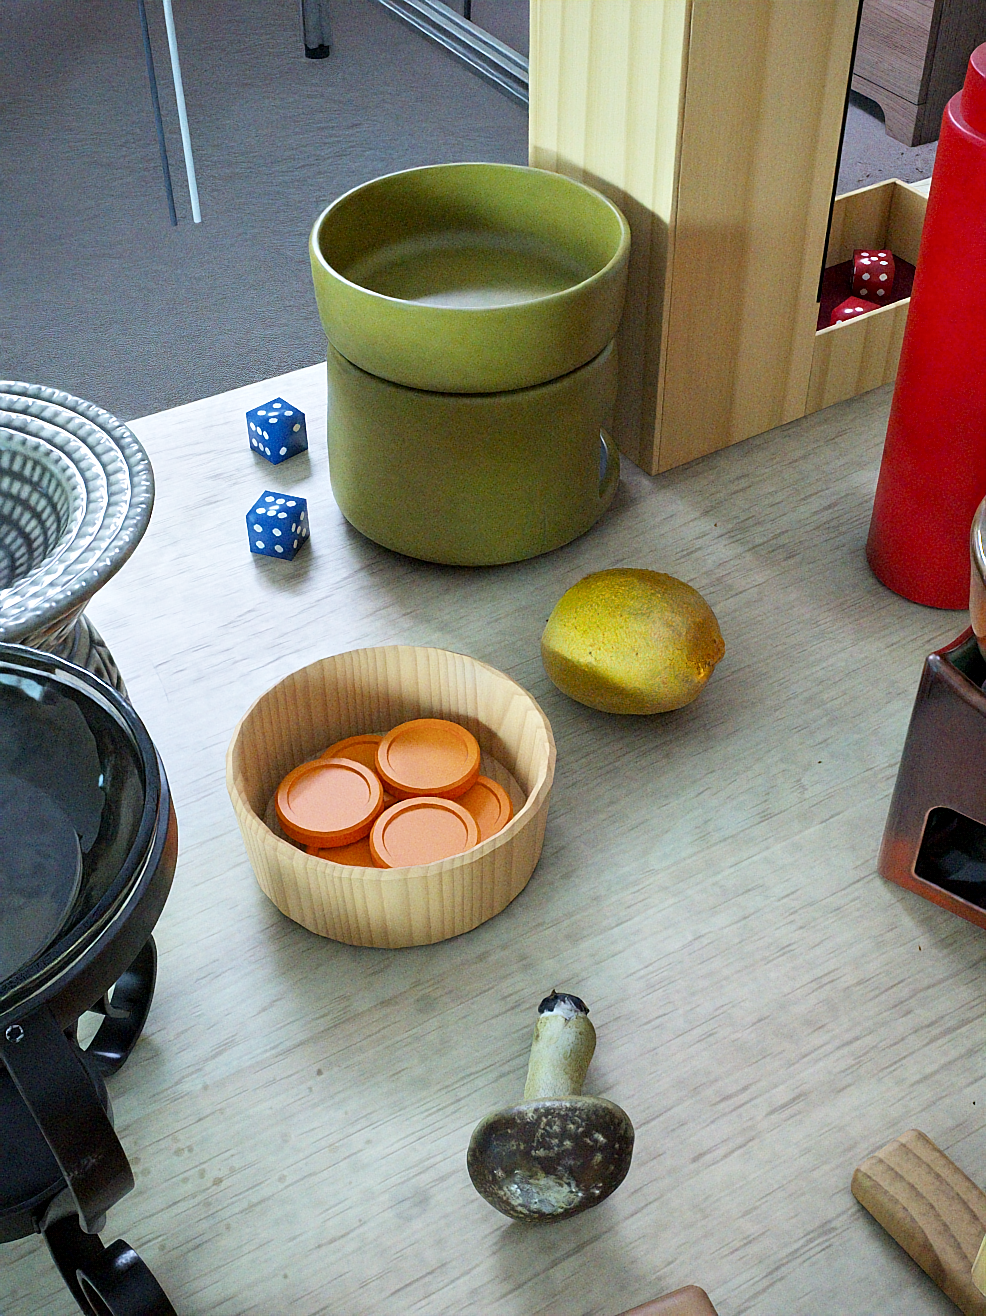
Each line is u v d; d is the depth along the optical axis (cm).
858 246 71.5
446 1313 35.9
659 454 59.5
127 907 28.2
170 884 29.7
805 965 43.0
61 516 42.0
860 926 44.0
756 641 52.9
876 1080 40.3
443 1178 38.4
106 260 230.3
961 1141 39.0
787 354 60.2
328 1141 39.2
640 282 55.8
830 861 45.7
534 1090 38.1
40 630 39.0
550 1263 36.8
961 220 45.5
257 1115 39.7
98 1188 27.5
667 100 50.8
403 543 54.7
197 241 234.4
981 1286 31.1
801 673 51.7
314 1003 42.2
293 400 64.1
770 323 58.7
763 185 54.5
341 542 57.1
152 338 213.8
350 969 43.0
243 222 238.8
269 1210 37.8
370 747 47.9
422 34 244.2
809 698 50.8
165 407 201.1
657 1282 36.4
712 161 52.6
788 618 53.8
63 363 209.3
